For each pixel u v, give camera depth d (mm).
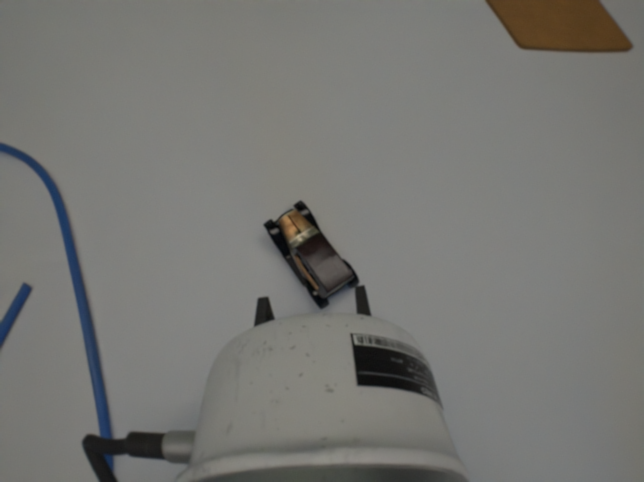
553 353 176
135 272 183
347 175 203
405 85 225
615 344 177
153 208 194
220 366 103
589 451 158
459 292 185
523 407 167
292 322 106
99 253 186
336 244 191
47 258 184
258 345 101
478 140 214
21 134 210
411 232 194
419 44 238
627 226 201
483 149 212
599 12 267
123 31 239
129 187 198
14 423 154
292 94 219
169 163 203
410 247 192
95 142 207
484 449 161
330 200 198
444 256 191
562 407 166
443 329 179
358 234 193
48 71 228
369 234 193
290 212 171
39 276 180
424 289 185
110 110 215
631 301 185
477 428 164
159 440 96
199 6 247
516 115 222
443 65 233
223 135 209
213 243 189
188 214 194
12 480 146
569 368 173
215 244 189
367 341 98
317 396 82
